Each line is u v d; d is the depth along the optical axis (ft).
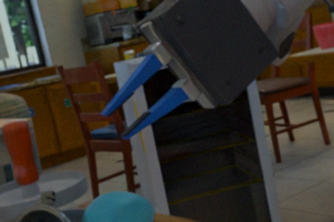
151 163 7.617
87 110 17.364
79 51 19.210
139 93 7.488
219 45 1.777
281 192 10.499
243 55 1.806
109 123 19.137
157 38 1.782
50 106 16.724
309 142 13.705
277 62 2.087
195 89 1.815
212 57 1.768
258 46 1.825
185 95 1.814
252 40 1.818
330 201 9.565
